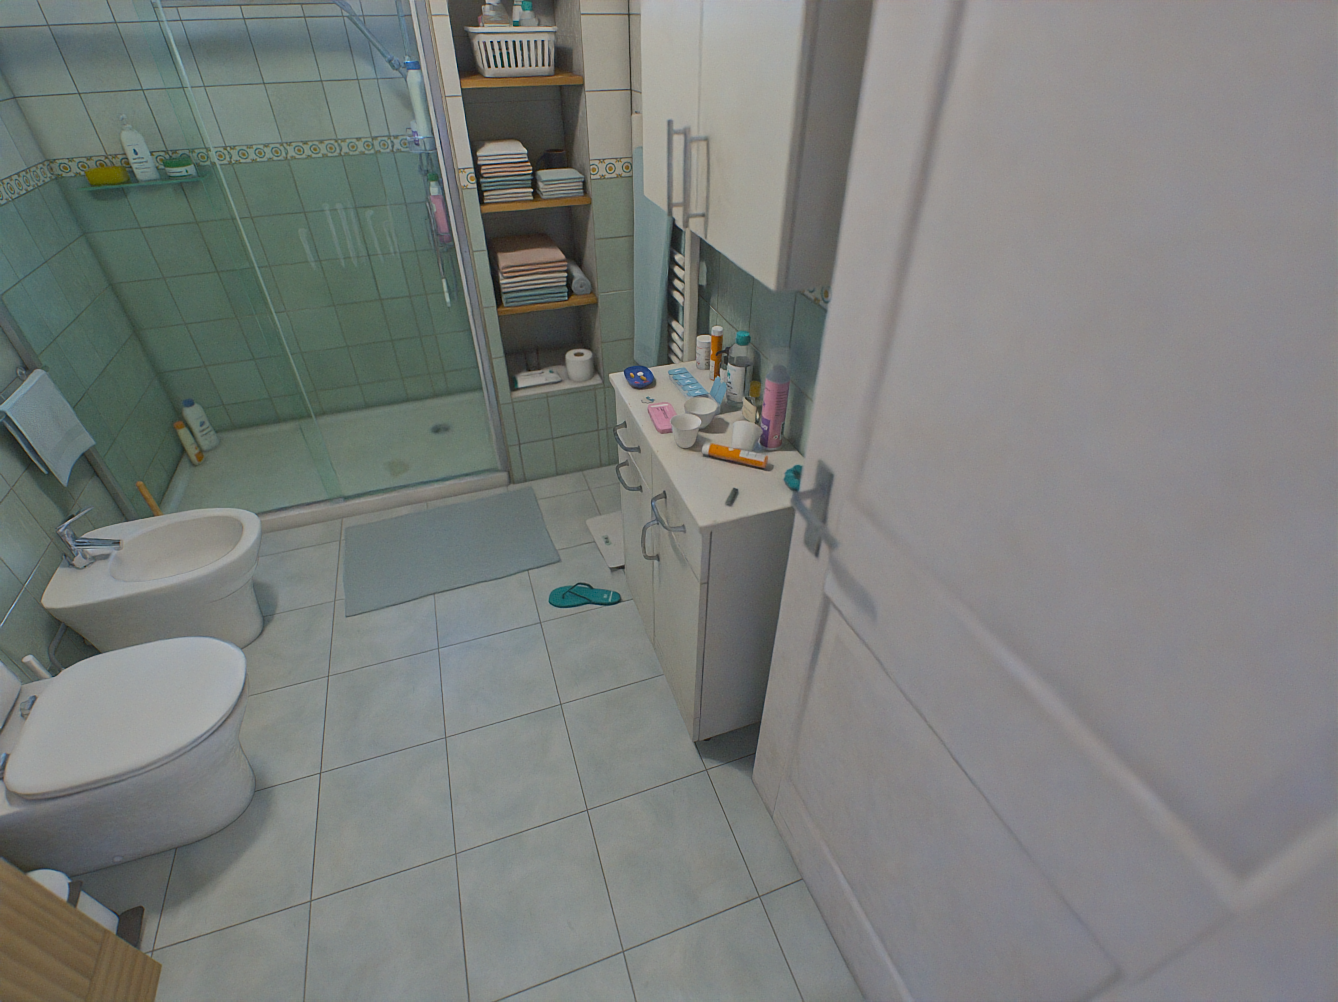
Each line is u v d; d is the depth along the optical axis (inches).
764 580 55.66
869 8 31.00
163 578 68.61
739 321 63.05
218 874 59.16
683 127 46.68
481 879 59.25
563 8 79.86
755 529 51.36
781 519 51.72
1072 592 24.52
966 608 30.78
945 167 25.85
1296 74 14.92
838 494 38.67
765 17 33.33
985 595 29.03
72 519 67.72
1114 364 20.97
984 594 29.08
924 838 38.25
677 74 45.73
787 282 38.56
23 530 69.02
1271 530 17.67
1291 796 18.69
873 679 39.87
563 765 68.41
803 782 54.20
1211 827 21.22
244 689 57.31
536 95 90.10
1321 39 14.34
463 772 67.68
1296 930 18.99
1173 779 22.12
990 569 28.38
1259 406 17.30
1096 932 26.73
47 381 73.58
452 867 60.06
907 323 30.09
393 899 57.77
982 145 23.82
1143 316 19.73
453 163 78.92
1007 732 29.37
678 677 68.01
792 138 33.59
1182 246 18.23
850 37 31.51
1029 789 28.79
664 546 62.16
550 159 89.33
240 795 62.61
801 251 37.64
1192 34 16.73
